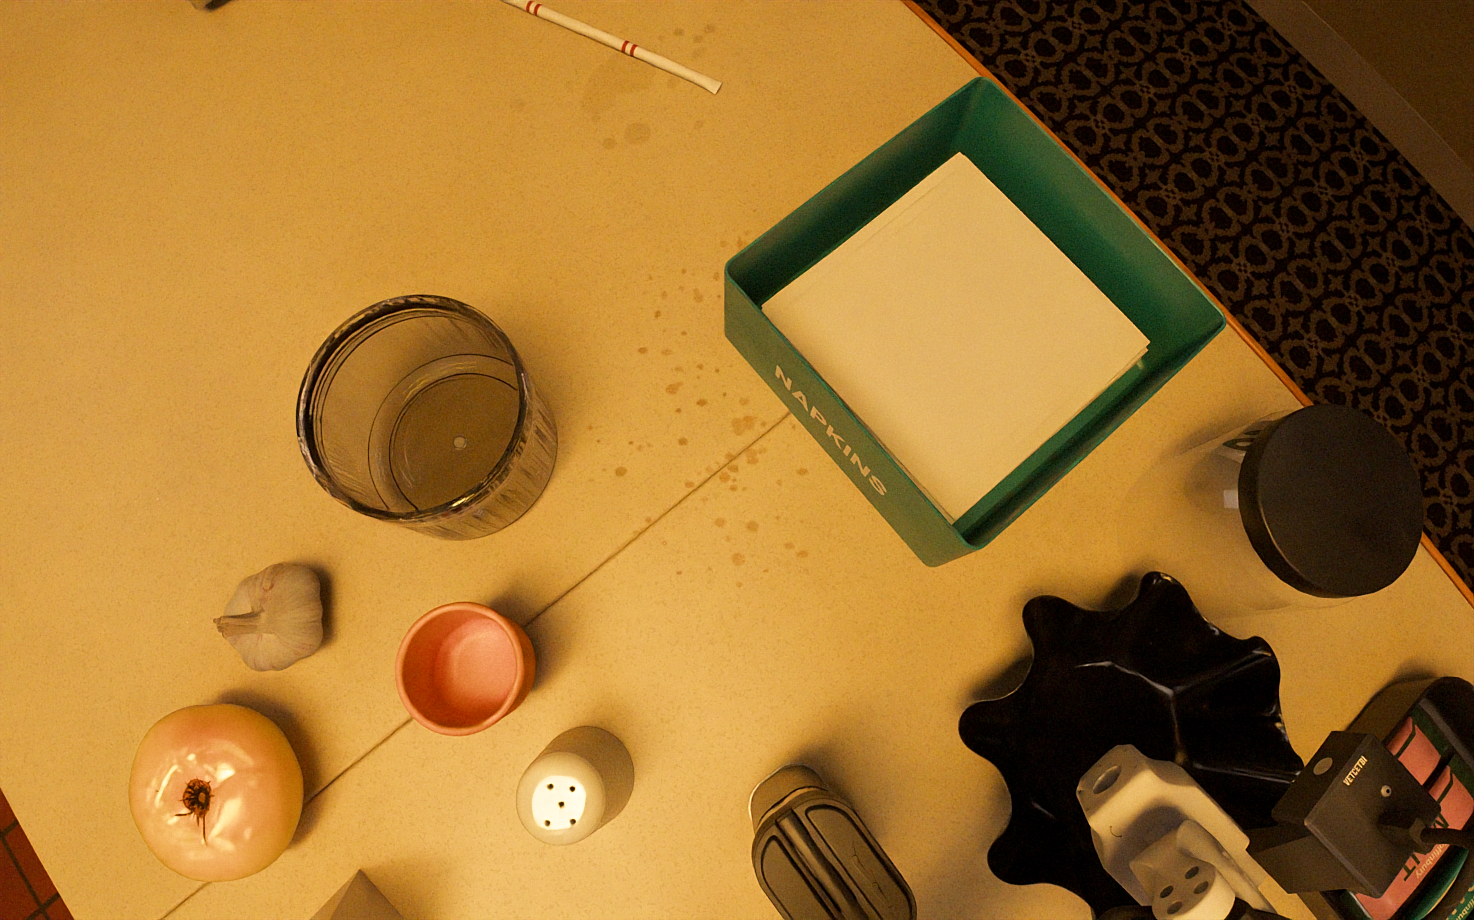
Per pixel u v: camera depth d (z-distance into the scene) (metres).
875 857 0.331
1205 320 0.448
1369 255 1.552
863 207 0.514
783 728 0.470
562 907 0.447
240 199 0.542
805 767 0.454
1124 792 0.302
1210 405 0.517
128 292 0.527
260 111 0.558
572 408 0.511
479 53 0.569
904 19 0.580
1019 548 0.495
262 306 0.525
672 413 0.511
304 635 0.446
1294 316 1.517
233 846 0.393
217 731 0.408
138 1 0.583
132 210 0.541
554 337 0.522
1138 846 0.300
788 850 0.335
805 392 0.455
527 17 0.577
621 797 0.430
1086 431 0.506
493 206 0.542
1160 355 0.501
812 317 0.478
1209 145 1.599
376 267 0.531
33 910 1.245
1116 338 0.478
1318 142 1.609
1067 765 0.466
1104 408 0.512
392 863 0.450
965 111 0.495
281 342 0.519
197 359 0.516
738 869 0.453
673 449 0.506
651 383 0.516
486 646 0.448
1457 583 0.492
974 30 1.650
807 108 0.561
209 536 0.490
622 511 0.497
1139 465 0.508
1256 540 0.367
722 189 0.547
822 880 0.332
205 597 0.482
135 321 0.522
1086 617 0.432
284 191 0.544
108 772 0.457
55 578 0.483
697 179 0.548
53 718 0.463
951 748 0.469
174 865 0.393
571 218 0.541
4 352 0.516
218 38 0.573
